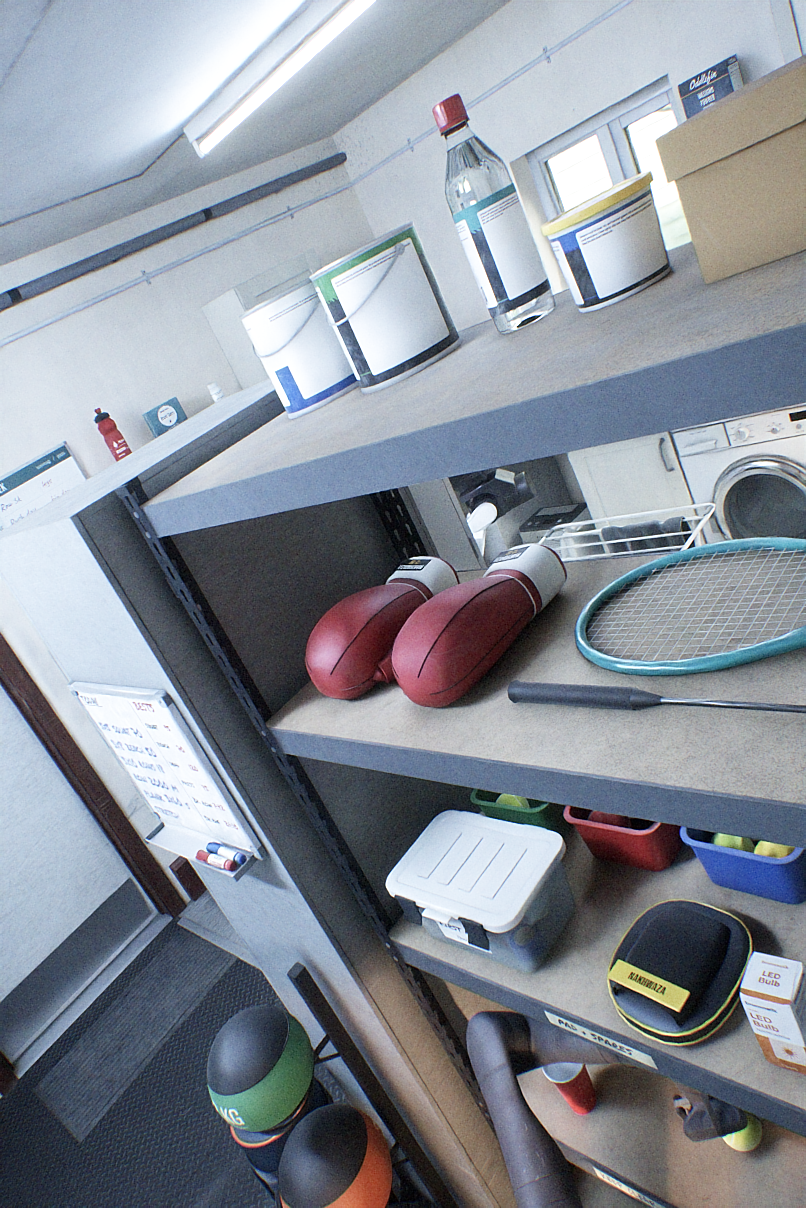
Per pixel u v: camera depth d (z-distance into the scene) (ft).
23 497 10.576
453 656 3.468
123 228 11.637
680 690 2.977
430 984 5.231
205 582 4.282
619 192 2.576
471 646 3.504
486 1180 5.502
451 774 3.367
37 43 5.115
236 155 11.563
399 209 14.124
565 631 3.728
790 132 2.017
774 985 3.113
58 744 10.755
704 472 10.976
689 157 2.168
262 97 7.951
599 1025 3.757
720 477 10.780
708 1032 3.440
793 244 2.141
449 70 12.262
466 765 3.258
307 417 3.883
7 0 4.447
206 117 8.476
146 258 11.853
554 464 14.811
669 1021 3.477
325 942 4.787
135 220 11.761
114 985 11.060
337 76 10.161
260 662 4.485
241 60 7.568
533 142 12.042
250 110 8.141
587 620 3.646
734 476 10.561
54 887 11.032
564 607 3.929
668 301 2.379
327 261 14.039
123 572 3.991
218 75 7.640
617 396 1.960
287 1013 4.995
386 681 4.041
